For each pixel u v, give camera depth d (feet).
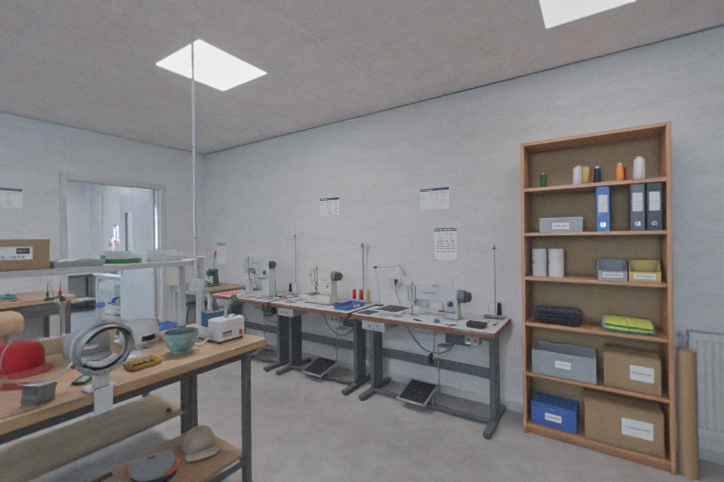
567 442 7.895
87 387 4.430
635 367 7.208
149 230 15.793
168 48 7.668
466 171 10.039
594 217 8.300
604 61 8.223
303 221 13.612
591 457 7.391
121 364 4.559
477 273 9.882
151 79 9.136
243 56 8.016
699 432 7.127
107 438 6.778
